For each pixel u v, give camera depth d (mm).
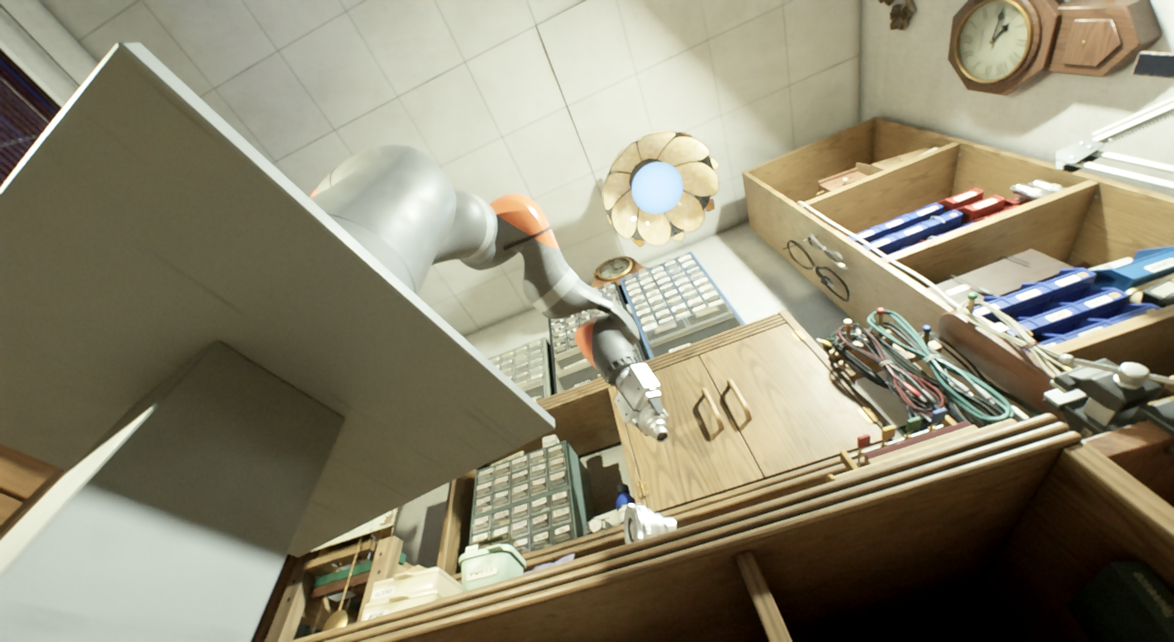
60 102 1180
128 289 223
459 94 1588
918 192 1432
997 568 608
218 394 232
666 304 1404
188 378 223
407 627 551
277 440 248
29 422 271
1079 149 787
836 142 1712
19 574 142
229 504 210
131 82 169
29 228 198
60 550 153
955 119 1364
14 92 1105
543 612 533
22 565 143
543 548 896
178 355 252
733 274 1787
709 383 1054
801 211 1391
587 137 1731
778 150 1855
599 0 1449
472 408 308
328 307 244
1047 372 655
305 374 272
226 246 215
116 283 220
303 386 278
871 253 1124
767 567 524
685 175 1636
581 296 985
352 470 337
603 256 2083
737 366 1059
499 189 1825
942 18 1269
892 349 889
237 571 198
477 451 339
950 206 1195
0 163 1021
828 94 1735
